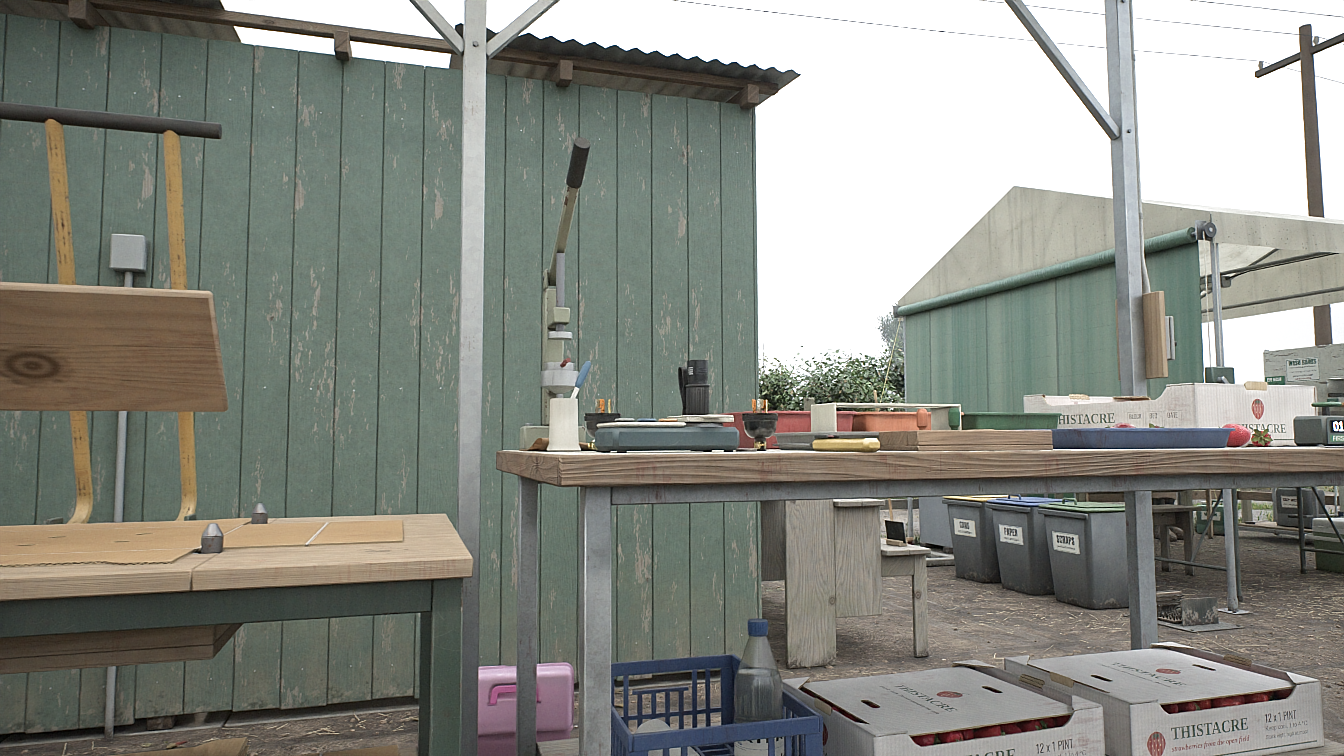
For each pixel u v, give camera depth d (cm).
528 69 326.4
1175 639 376.1
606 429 119.2
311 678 272.7
